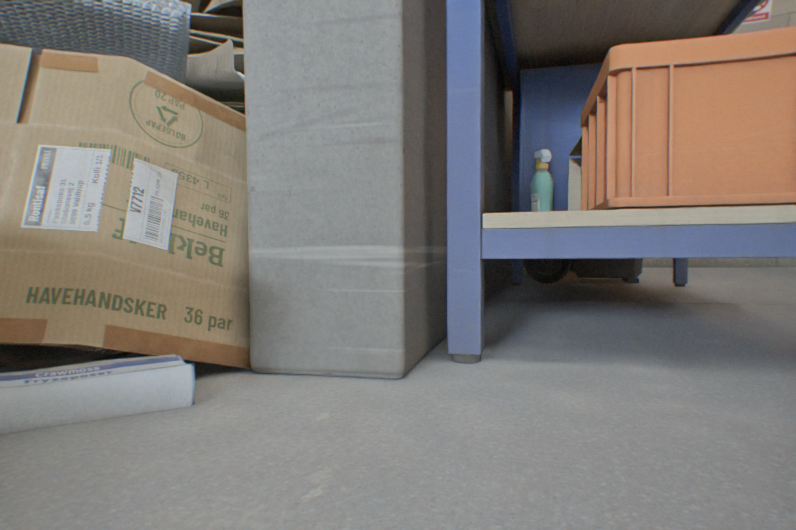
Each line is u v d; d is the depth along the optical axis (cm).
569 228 72.9
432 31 83.4
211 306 71.0
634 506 34.3
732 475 38.9
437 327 88.1
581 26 174.0
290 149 69.0
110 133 66.5
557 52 196.8
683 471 39.6
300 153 68.7
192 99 74.8
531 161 192.2
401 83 65.9
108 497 36.2
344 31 66.7
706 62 74.4
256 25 69.5
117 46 80.9
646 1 157.0
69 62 68.2
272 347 70.6
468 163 75.3
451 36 75.2
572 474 39.2
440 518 32.9
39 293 60.0
